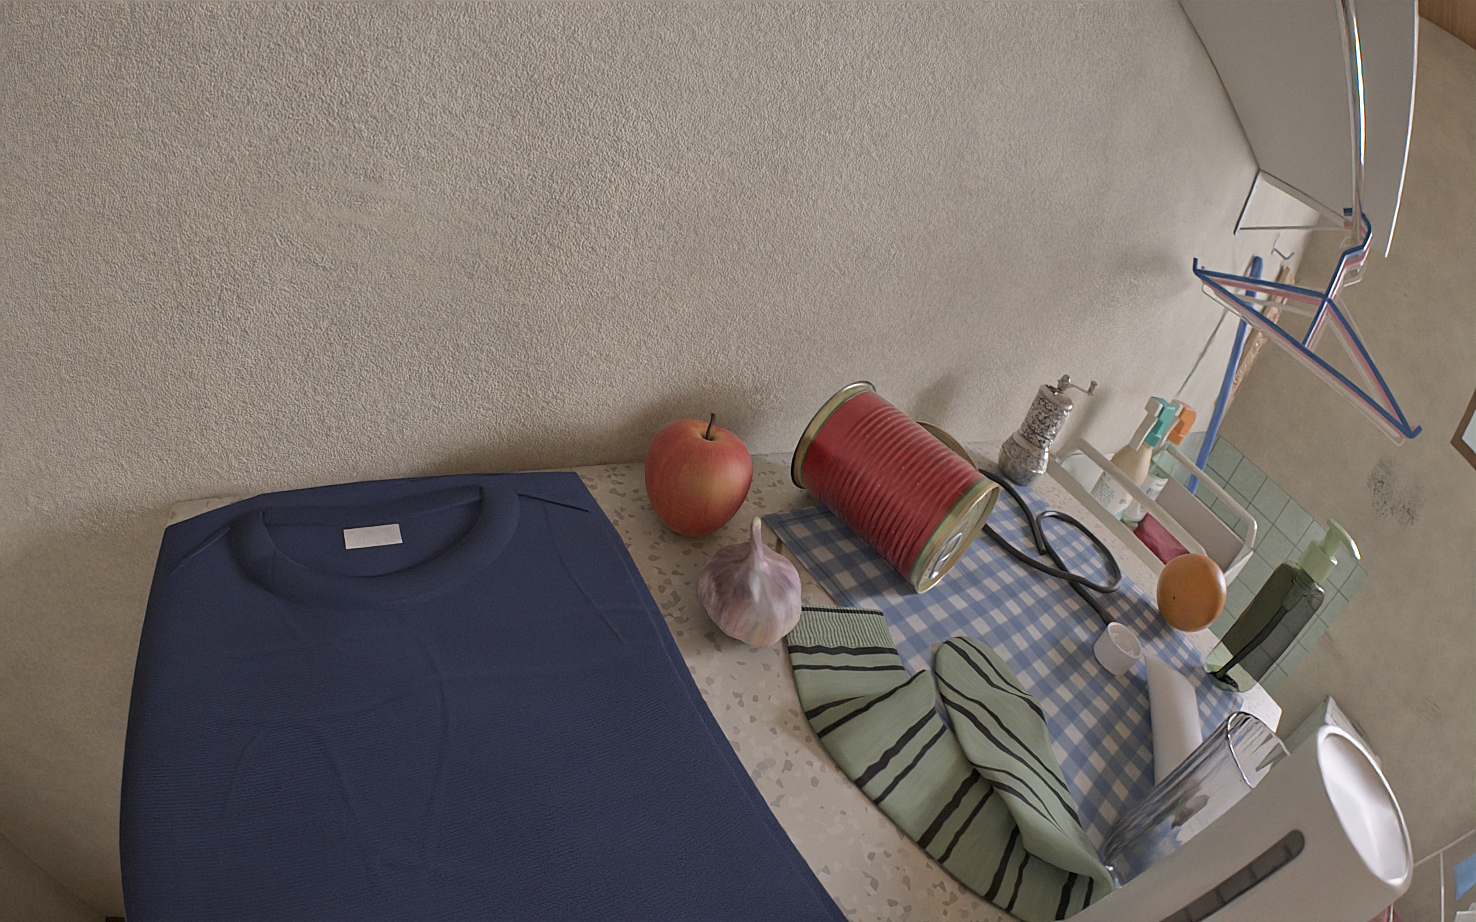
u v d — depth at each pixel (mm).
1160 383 898
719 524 343
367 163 210
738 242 345
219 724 133
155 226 157
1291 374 1227
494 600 224
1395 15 139
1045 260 511
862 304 429
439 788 156
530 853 150
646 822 174
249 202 184
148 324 177
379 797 145
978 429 630
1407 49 155
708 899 158
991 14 314
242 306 208
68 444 167
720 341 385
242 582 178
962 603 389
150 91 120
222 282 195
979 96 356
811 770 255
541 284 298
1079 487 722
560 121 249
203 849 101
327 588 189
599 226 295
